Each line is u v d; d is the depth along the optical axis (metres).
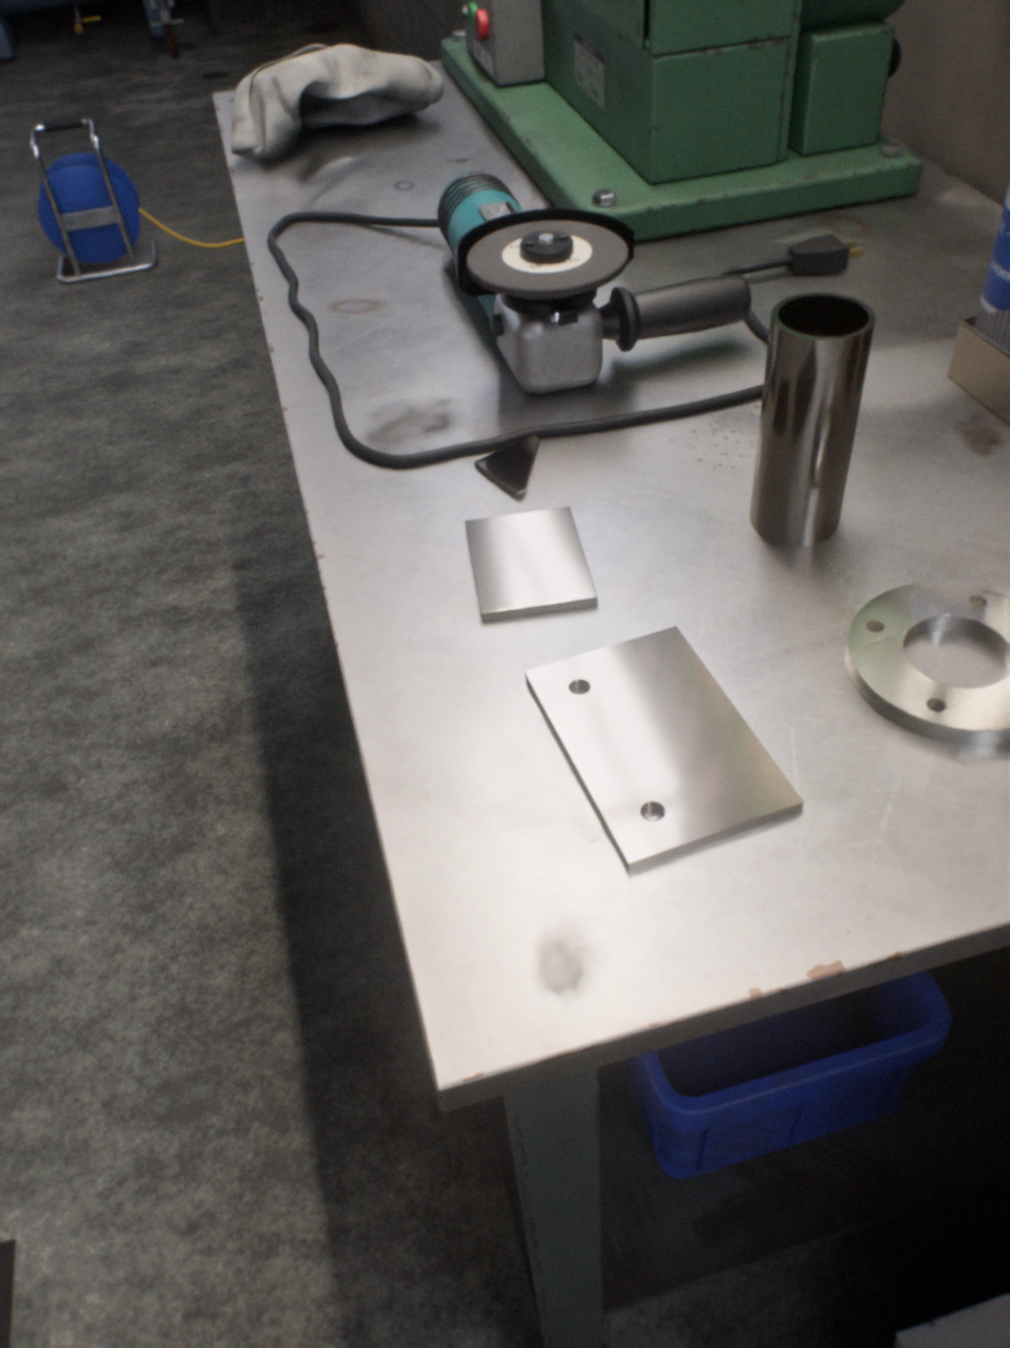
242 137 1.054
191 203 3.226
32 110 3.973
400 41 3.712
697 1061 1.034
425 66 1.106
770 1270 1.093
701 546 0.609
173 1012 1.337
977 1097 1.004
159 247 3.008
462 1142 1.203
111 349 2.593
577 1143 0.541
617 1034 0.406
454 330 0.808
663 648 0.543
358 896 1.443
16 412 2.407
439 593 0.593
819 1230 0.931
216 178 3.361
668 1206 0.952
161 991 1.359
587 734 0.505
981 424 0.679
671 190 0.894
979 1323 0.670
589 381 0.731
